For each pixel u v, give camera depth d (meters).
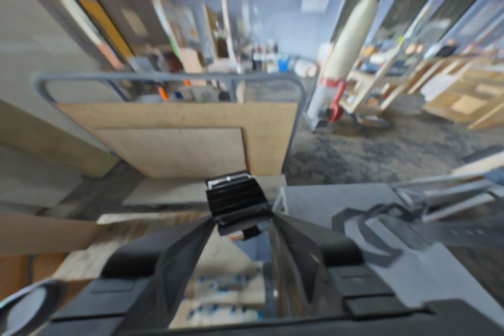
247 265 0.359
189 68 3.862
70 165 1.263
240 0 4.559
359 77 2.365
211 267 0.355
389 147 1.962
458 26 5.295
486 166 1.337
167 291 0.066
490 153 1.497
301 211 0.503
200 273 0.346
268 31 5.256
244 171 0.135
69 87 1.422
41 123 1.136
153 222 0.439
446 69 3.302
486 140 2.121
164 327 0.057
